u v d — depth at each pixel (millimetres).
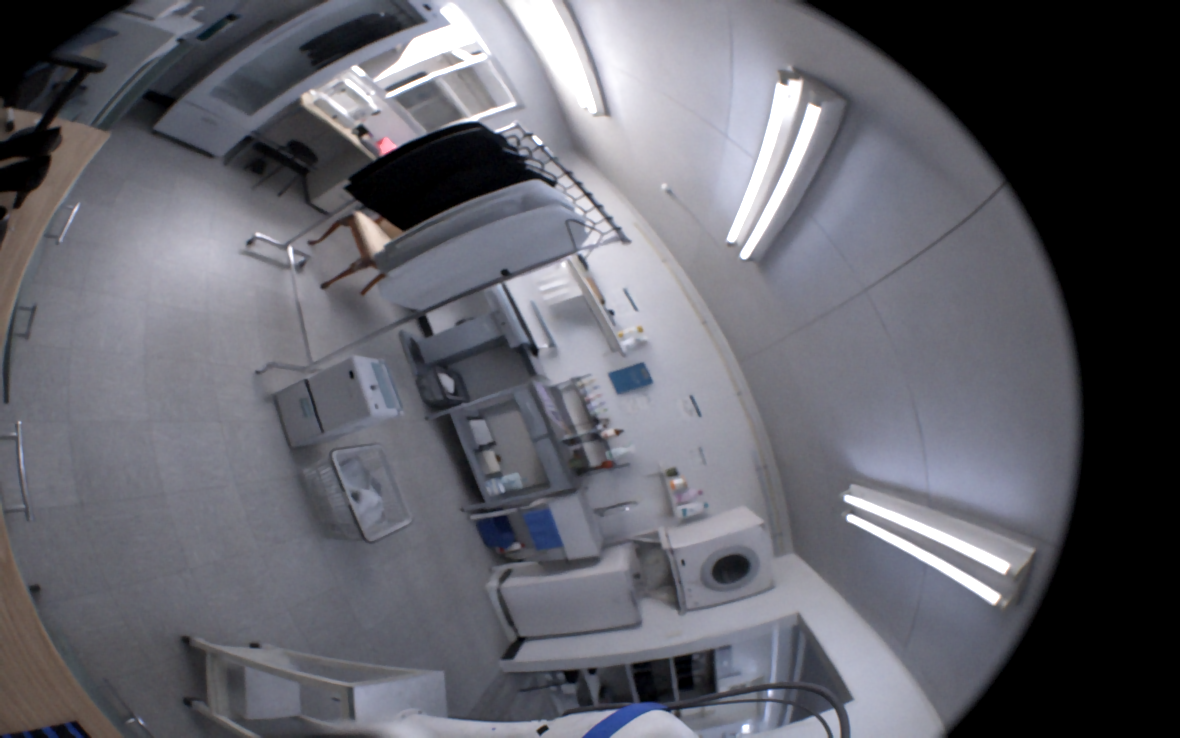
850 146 318
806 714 1208
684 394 2601
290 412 1565
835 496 1384
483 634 2212
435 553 2208
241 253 1658
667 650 1741
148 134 972
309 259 2091
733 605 1886
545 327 2938
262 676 678
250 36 675
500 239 1170
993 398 241
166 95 904
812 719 526
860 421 1029
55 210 235
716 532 2105
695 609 2069
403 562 1912
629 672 2194
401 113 2041
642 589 2552
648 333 2700
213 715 529
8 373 396
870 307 716
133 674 523
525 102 2081
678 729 151
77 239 748
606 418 2841
